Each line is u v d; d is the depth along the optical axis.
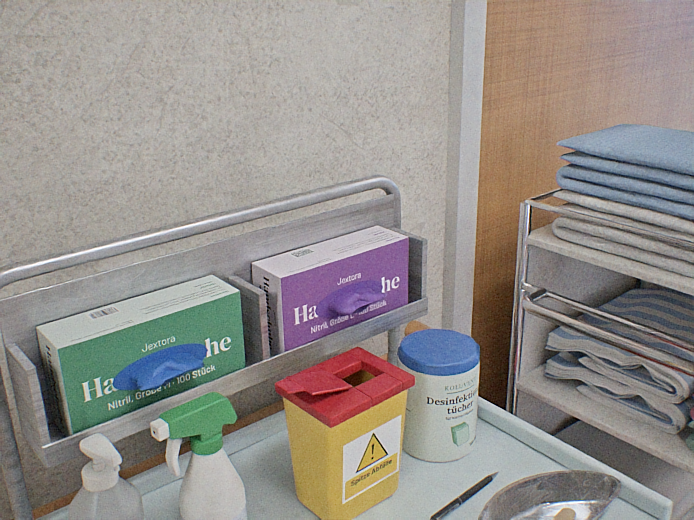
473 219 1.438
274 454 1.052
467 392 0.998
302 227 1.002
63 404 0.794
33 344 0.812
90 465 0.758
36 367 0.821
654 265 1.204
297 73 1.125
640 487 0.930
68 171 0.944
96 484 0.741
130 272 0.861
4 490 1.007
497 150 1.445
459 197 1.394
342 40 1.162
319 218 1.016
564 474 0.941
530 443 1.051
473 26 1.293
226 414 0.803
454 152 1.370
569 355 1.497
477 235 1.477
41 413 0.764
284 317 0.937
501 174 1.473
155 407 0.845
